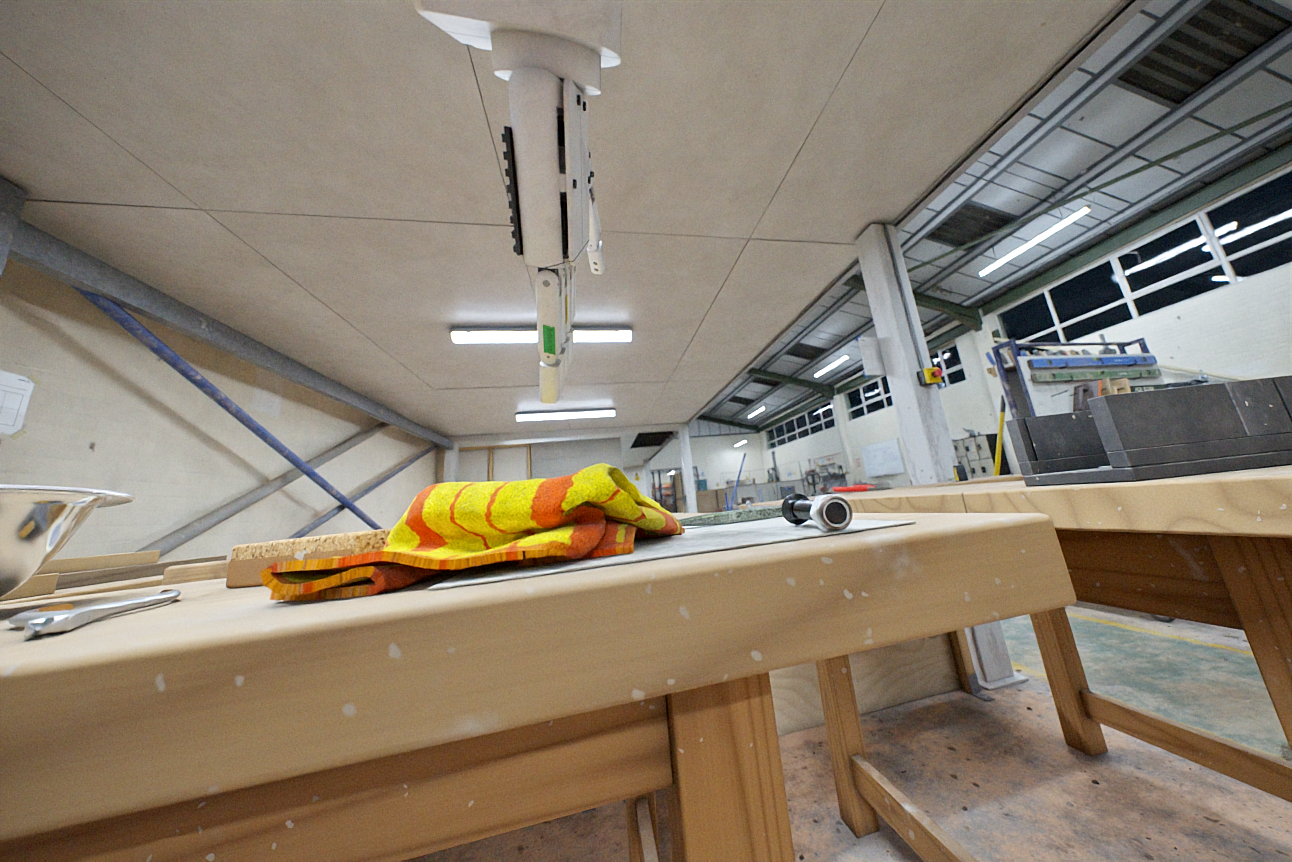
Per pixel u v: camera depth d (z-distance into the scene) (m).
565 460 6.481
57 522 0.259
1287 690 0.353
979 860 0.893
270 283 2.082
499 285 2.316
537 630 0.141
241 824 0.212
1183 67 4.840
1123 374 2.752
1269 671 0.362
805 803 1.109
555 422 5.798
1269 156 5.483
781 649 0.157
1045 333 8.361
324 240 1.825
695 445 21.448
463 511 0.211
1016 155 5.972
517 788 0.240
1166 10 4.370
